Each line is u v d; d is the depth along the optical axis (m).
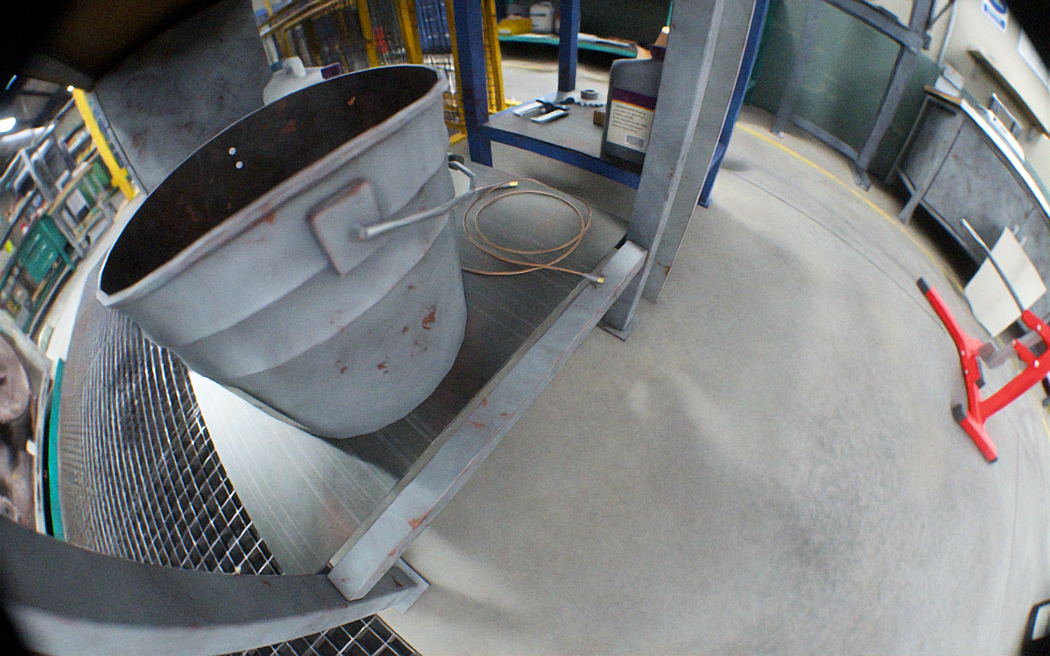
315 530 0.241
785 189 0.943
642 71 0.403
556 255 0.411
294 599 0.158
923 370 0.537
